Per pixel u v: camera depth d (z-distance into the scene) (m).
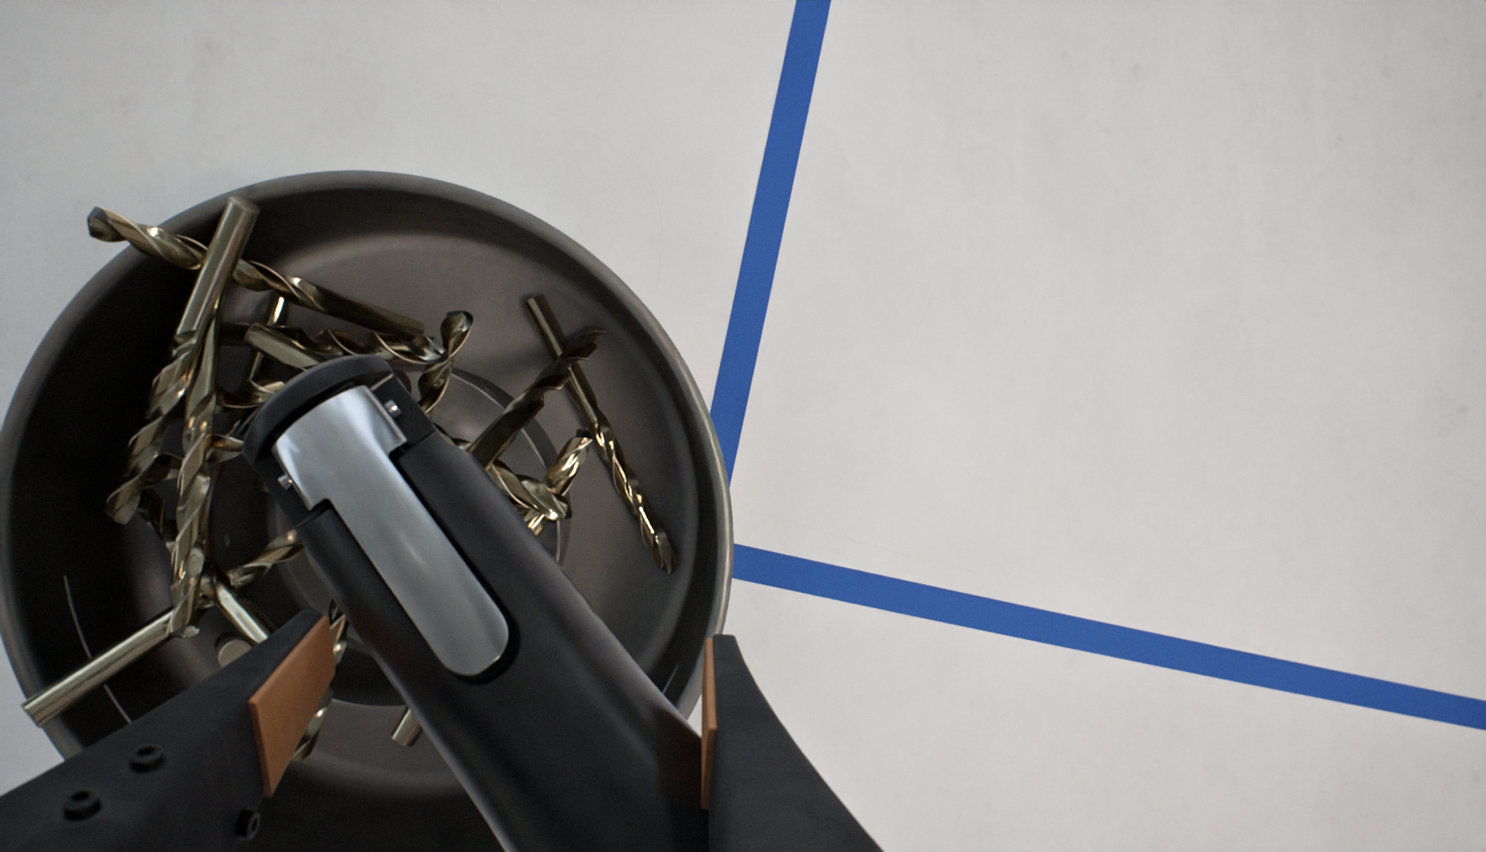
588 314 0.381
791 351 0.390
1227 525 0.412
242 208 0.276
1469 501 0.424
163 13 0.361
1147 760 0.413
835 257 0.390
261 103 0.366
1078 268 0.401
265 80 0.366
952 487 0.399
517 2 0.374
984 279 0.397
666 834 0.119
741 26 0.383
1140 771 0.413
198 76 0.363
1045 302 0.400
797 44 0.385
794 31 0.385
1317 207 0.410
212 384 0.304
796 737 0.398
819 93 0.387
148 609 0.359
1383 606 0.422
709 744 0.119
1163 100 0.401
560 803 0.121
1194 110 0.403
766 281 0.388
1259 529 0.414
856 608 0.398
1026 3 0.394
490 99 0.375
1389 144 0.412
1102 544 0.407
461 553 0.134
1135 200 0.402
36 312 0.361
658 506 0.387
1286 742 0.420
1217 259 0.406
